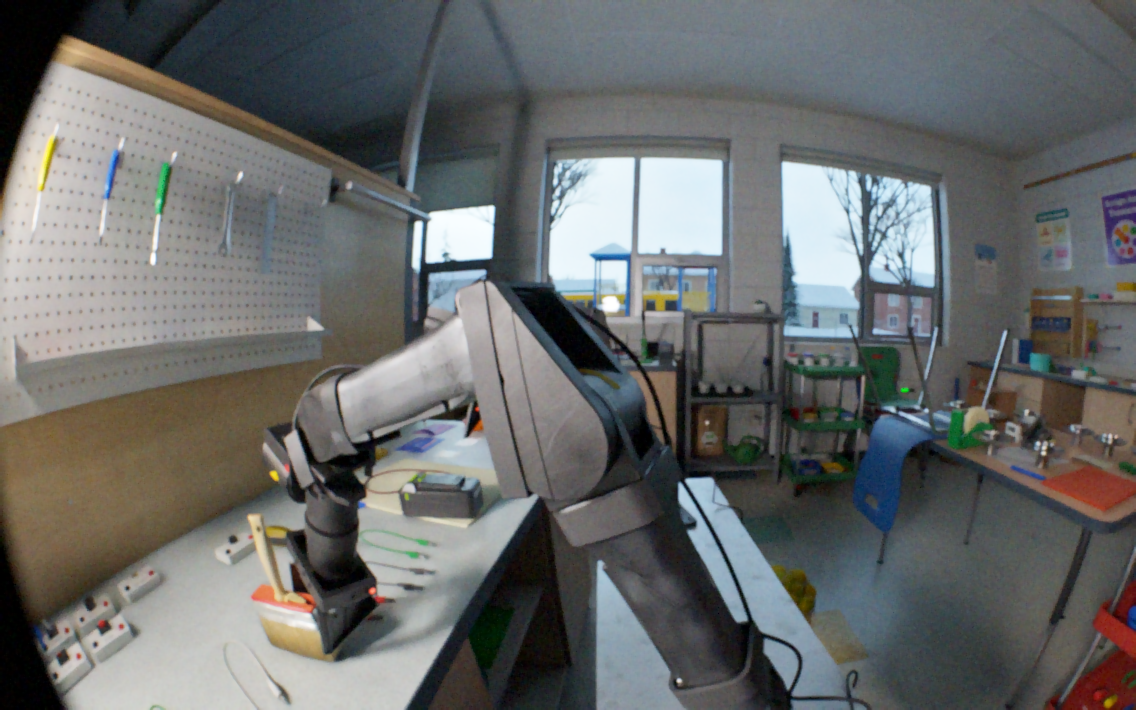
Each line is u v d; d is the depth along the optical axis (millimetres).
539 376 192
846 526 2158
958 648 1081
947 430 1309
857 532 2078
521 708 804
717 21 1856
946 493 2479
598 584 600
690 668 222
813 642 464
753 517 2326
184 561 251
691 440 3100
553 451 196
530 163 2783
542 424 195
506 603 849
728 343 3067
